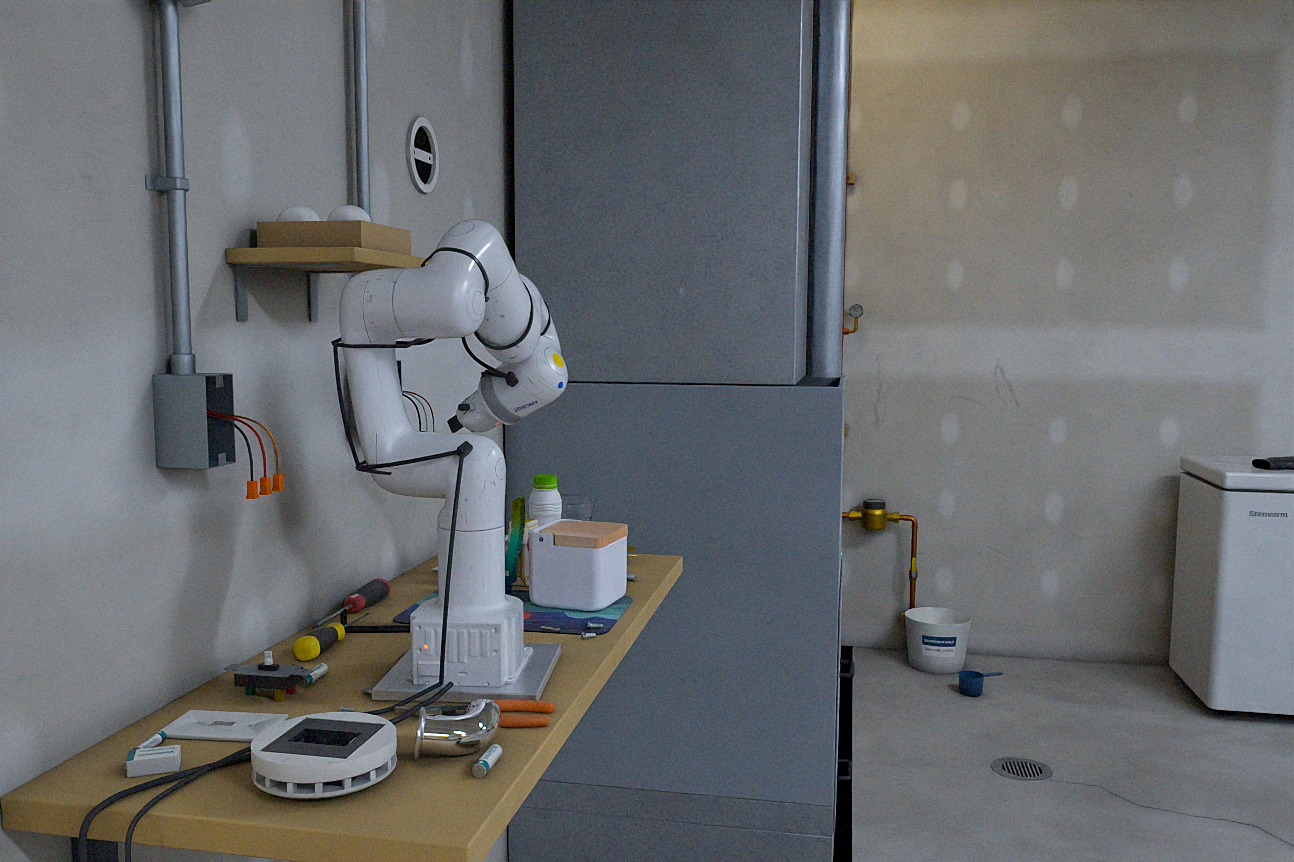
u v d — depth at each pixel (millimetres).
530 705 1177
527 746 1086
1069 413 4160
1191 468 3847
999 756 3298
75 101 1040
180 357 1172
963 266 4181
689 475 2269
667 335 2267
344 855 903
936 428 4265
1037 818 2885
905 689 3899
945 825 2842
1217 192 3977
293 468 1465
